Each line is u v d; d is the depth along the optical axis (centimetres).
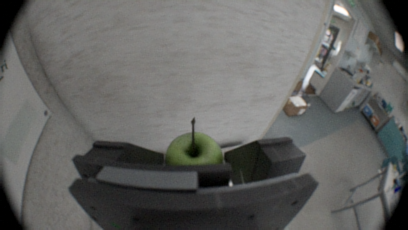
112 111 24.3
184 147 14.3
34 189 6.5
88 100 20.4
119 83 20.1
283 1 13.4
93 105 21.7
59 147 16.0
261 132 45.1
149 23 14.2
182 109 28.5
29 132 8.0
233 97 28.7
